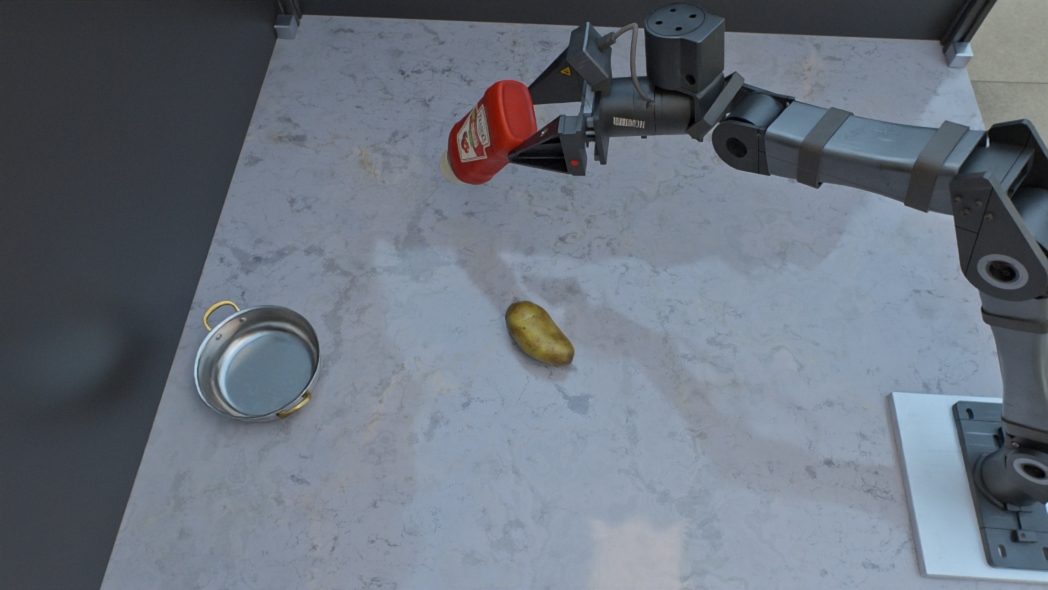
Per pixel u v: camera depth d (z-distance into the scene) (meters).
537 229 1.027
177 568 0.810
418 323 0.956
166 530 0.830
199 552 0.818
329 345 0.941
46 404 0.698
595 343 0.941
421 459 0.868
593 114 0.745
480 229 1.027
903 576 0.802
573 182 1.066
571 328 0.951
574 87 0.832
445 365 0.927
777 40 1.206
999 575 0.790
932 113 1.128
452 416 0.894
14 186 0.641
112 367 0.801
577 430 0.885
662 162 1.084
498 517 0.835
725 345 0.939
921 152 0.592
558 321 0.956
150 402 0.882
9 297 0.642
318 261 1.003
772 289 0.978
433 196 1.055
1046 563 0.786
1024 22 2.482
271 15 1.183
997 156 0.589
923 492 0.834
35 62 0.659
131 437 0.845
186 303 0.957
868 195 1.053
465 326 0.954
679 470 0.861
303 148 1.100
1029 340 0.638
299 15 1.228
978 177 0.552
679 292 0.977
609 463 0.865
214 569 0.809
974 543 0.806
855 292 0.975
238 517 0.837
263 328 0.946
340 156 1.092
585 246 1.013
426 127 1.119
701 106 0.726
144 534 0.828
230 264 1.001
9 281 0.641
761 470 0.860
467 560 0.813
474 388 0.912
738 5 1.169
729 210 1.041
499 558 0.814
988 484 0.813
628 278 0.988
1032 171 0.596
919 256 1.002
